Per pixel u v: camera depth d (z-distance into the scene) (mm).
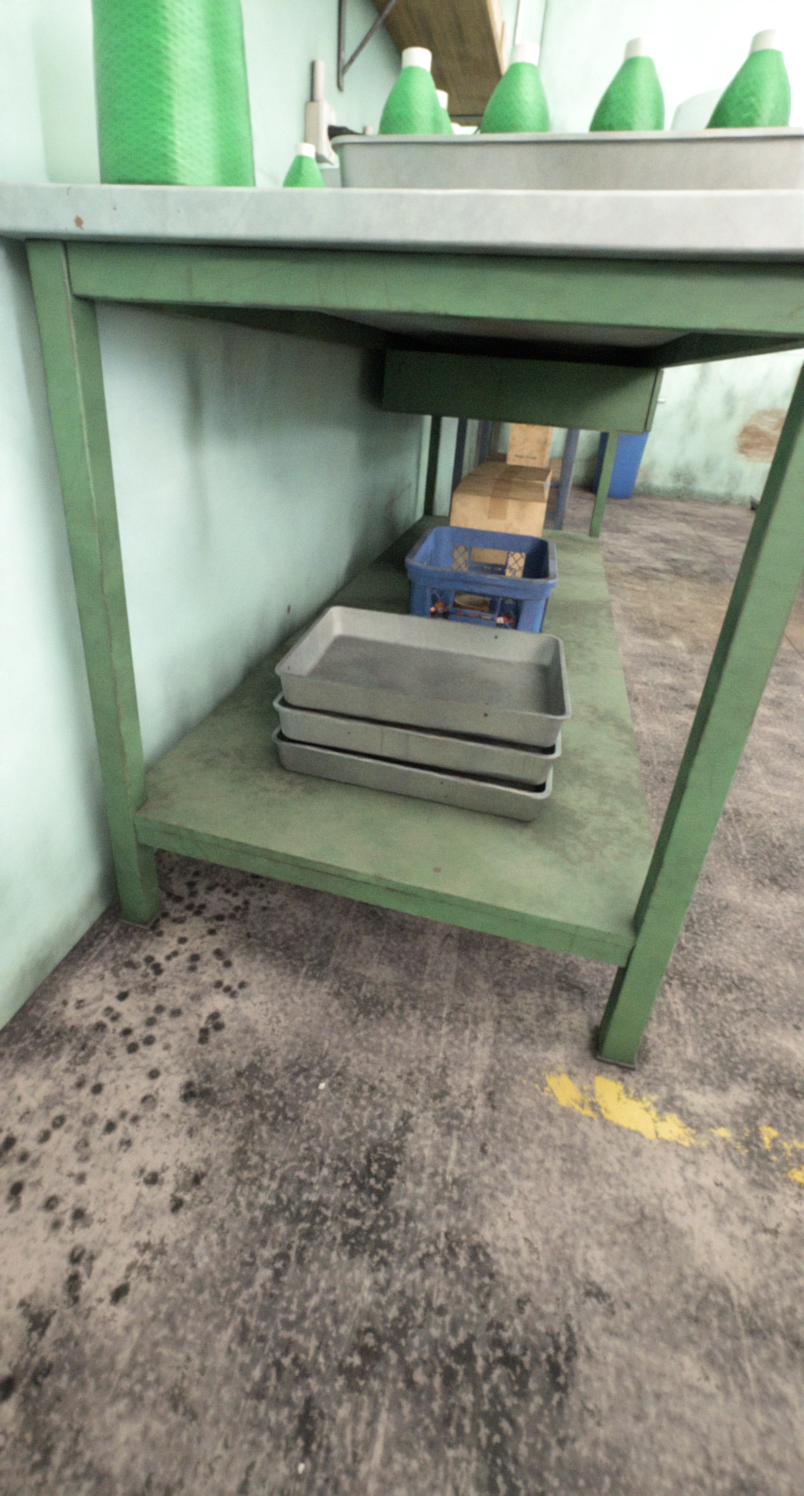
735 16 3808
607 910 743
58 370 619
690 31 3878
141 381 827
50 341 609
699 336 946
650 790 1323
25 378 649
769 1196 669
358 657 1063
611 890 772
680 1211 650
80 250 572
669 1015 852
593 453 4917
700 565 3051
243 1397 515
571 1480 491
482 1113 723
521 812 869
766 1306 590
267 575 1325
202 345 949
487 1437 506
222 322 870
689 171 494
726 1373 549
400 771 891
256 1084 735
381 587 1758
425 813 883
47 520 711
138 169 559
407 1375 532
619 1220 639
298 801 888
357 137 534
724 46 3866
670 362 1182
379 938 937
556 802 925
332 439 1565
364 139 534
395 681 992
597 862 816
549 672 1052
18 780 734
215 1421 504
